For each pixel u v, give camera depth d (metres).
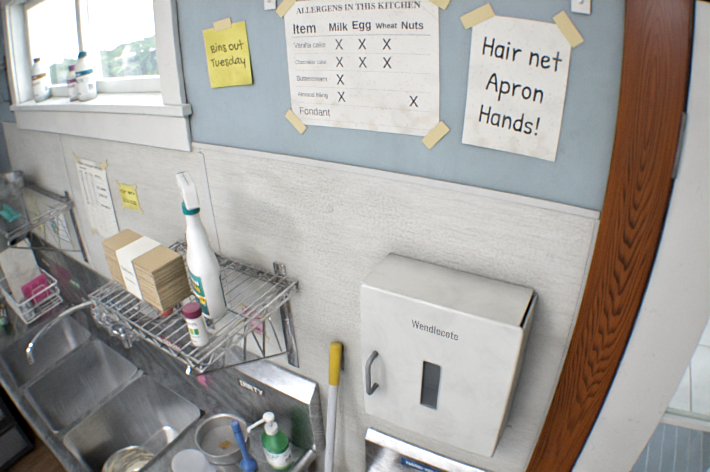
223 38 0.835
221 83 0.883
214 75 0.884
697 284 0.569
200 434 1.236
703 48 0.447
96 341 1.629
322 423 1.195
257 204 0.969
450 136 0.693
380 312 0.757
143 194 1.196
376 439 1.075
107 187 1.293
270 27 0.774
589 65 0.544
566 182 0.627
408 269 0.786
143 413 1.494
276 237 0.980
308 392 1.119
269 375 1.176
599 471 0.798
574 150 0.603
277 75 0.810
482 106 0.644
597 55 0.532
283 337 1.118
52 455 1.994
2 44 1.463
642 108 0.513
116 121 1.117
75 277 1.664
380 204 0.808
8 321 1.671
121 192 1.258
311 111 0.803
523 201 0.669
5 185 1.430
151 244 0.942
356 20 0.687
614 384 0.710
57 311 1.807
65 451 1.124
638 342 0.658
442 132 0.695
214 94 0.909
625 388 0.700
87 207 1.432
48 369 1.450
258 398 1.228
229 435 1.267
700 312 0.580
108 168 1.252
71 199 1.496
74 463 1.090
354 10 0.681
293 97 0.811
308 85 0.783
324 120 0.797
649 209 0.558
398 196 0.783
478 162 0.687
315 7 0.712
